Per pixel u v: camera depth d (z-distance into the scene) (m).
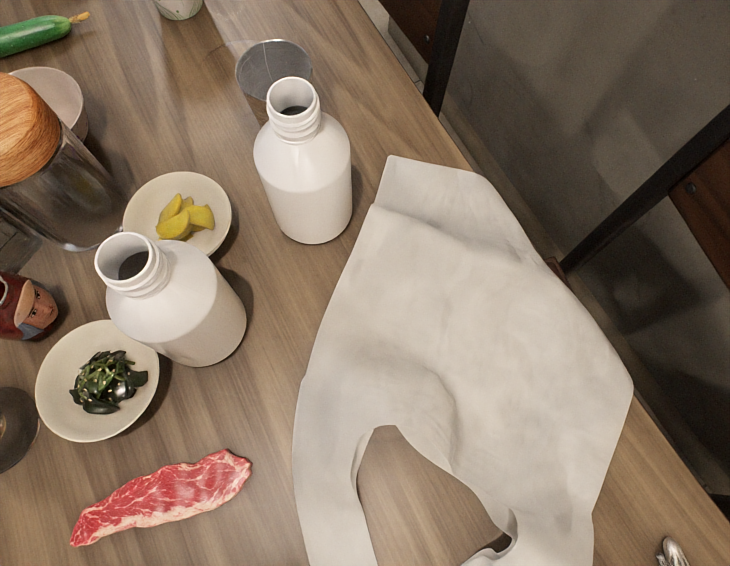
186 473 0.406
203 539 0.398
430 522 0.398
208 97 0.547
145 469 0.417
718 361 0.866
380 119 0.533
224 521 0.402
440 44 0.564
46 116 0.370
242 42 0.573
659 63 0.719
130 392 0.423
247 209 0.499
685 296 0.867
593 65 0.829
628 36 0.746
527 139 1.083
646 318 0.985
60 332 0.459
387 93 0.544
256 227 0.492
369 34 0.573
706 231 0.515
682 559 0.376
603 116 0.857
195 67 0.562
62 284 0.475
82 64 0.566
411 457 0.414
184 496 0.399
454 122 1.361
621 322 1.065
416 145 0.520
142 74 0.560
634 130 0.809
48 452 0.423
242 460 0.408
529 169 1.124
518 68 1.009
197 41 0.574
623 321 1.057
